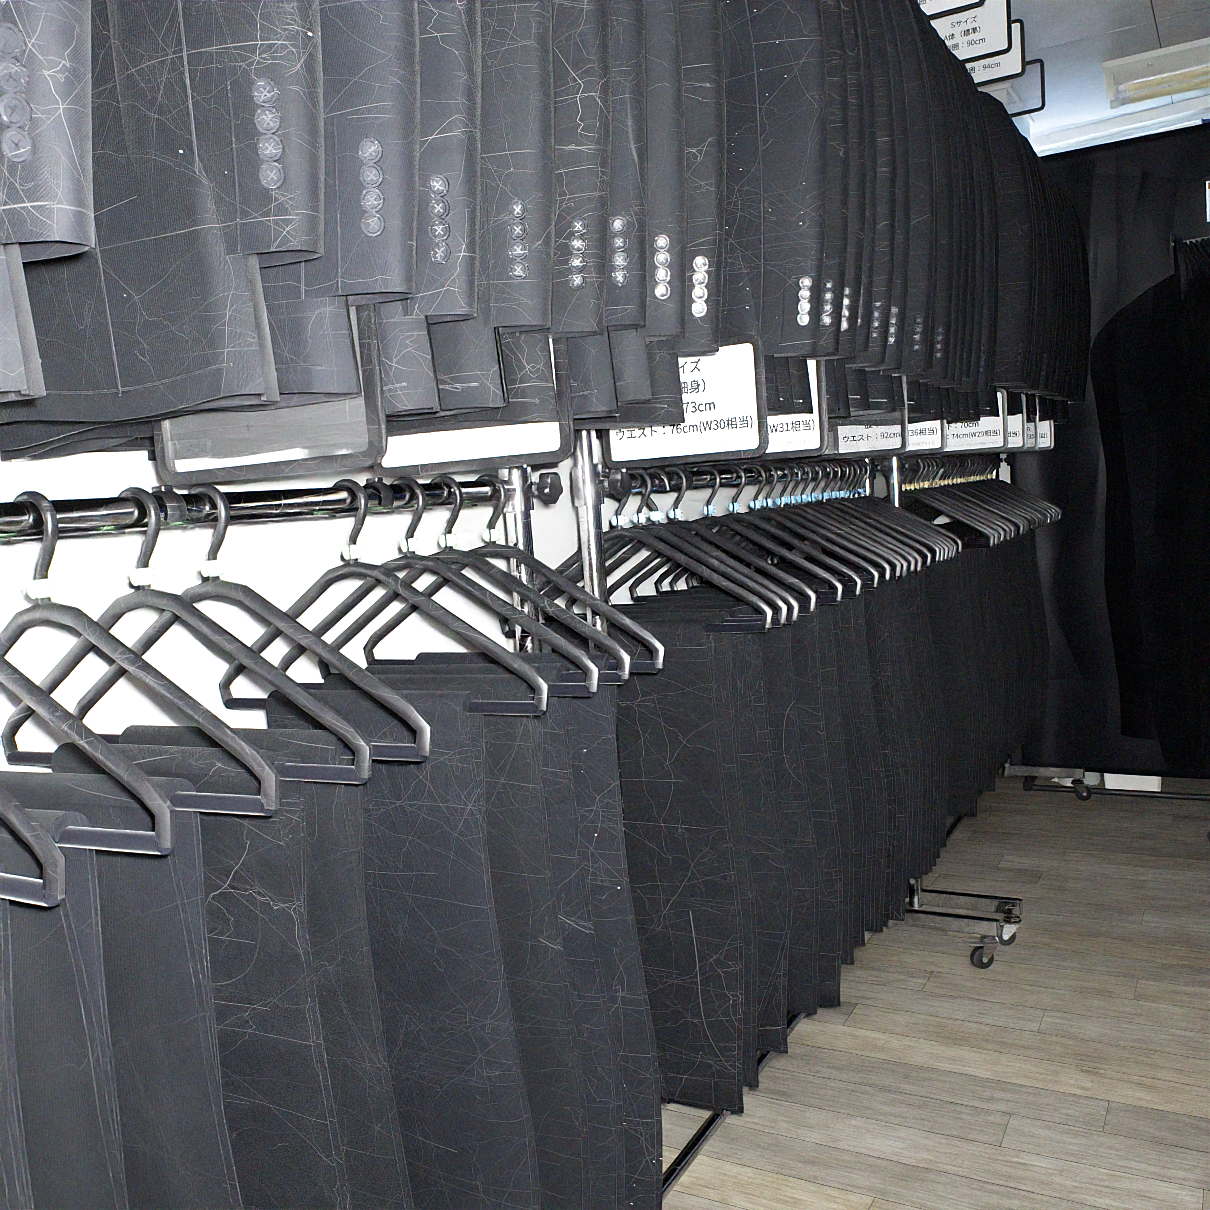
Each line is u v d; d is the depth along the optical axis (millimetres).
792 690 1738
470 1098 1077
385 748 864
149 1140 808
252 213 640
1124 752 3704
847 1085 2090
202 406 715
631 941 1250
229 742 717
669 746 1516
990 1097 2015
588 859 1260
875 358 1626
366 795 1095
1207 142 3369
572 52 891
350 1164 935
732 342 1372
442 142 747
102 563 1171
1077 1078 2055
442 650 1663
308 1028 841
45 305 717
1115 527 3425
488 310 855
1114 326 3319
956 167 1958
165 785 749
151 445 1045
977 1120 1947
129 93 663
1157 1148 1831
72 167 507
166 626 964
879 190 1590
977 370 2209
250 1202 898
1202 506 2988
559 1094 1139
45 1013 705
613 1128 1189
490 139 832
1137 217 3484
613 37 944
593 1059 1189
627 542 1640
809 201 1344
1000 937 2639
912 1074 2111
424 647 1626
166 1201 807
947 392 2157
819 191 1343
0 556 1075
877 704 2125
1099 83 3919
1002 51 2805
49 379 723
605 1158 1195
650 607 1701
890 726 2181
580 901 1173
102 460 1173
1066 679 3777
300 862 840
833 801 1847
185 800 744
